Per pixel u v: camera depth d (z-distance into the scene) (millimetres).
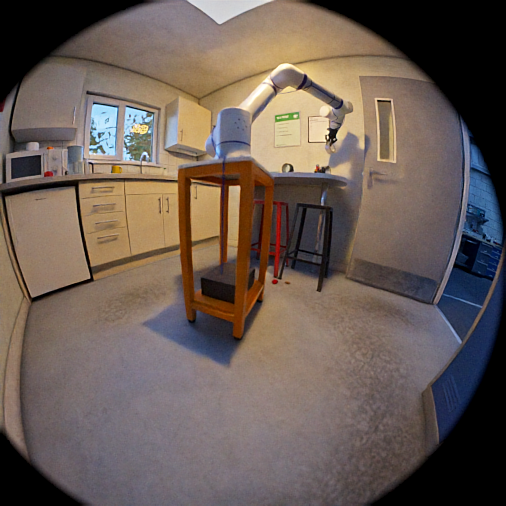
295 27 527
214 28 635
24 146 666
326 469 217
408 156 733
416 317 756
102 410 357
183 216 645
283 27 557
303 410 409
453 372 199
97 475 167
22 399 251
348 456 232
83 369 483
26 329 568
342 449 258
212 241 2416
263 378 547
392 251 1052
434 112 398
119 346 642
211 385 519
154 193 1458
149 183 1383
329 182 1206
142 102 1386
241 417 406
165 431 345
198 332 787
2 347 299
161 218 1603
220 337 761
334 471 204
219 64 1174
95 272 1243
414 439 178
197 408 431
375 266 1184
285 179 1400
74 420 289
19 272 703
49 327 642
